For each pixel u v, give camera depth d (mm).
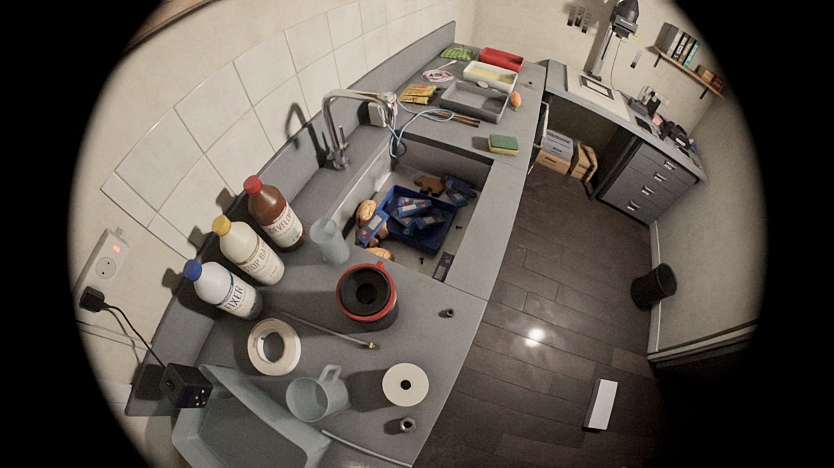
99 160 178
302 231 626
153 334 351
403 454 410
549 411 1143
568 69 1415
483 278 599
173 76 247
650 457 852
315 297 575
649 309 1386
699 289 945
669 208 1478
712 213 948
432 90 937
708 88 870
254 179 444
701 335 807
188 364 446
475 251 632
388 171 971
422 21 912
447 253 801
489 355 1327
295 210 694
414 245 819
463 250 633
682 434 867
